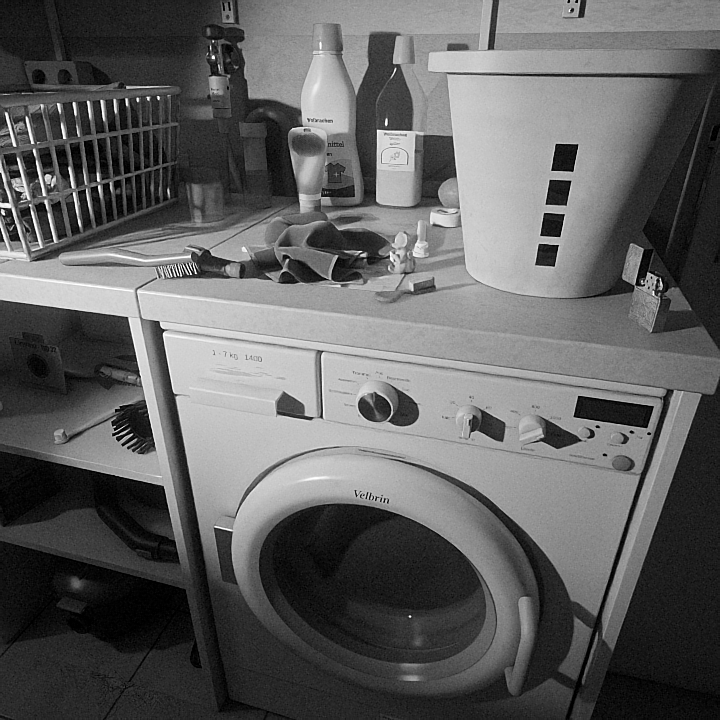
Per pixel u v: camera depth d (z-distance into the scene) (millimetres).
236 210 974
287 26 1028
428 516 659
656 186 540
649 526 612
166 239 807
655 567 993
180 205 1006
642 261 547
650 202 552
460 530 657
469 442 646
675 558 974
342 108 934
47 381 1033
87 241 795
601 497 635
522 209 555
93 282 644
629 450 593
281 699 1029
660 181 539
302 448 729
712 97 681
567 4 888
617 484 622
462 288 633
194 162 1203
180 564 888
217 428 756
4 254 707
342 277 647
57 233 780
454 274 676
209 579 918
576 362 518
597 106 483
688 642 1054
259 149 1094
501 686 835
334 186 987
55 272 674
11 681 1129
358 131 1078
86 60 1167
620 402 571
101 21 1121
